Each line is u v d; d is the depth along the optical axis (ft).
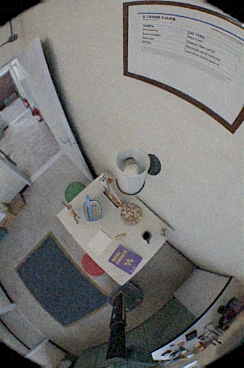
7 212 5.155
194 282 3.867
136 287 4.536
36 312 3.342
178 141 1.366
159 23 0.339
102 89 1.572
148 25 0.401
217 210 1.552
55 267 4.917
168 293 4.409
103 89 1.559
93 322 3.617
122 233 3.524
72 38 0.856
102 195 3.991
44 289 4.262
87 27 0.612
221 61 0.359
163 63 0.709
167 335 1.837
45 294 4.124
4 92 10.942
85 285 4.634
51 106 2.646
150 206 3.759
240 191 1.023
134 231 3.545
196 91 0.733
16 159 7.684
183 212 2.446
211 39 0.246
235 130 0.684
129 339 2.483
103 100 1.776
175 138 1.369
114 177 4.449
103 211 3.786
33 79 2.099
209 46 0.316
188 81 0.710
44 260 5.013
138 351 0.737
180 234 3.470
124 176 1.310
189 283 4.089
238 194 1.070
